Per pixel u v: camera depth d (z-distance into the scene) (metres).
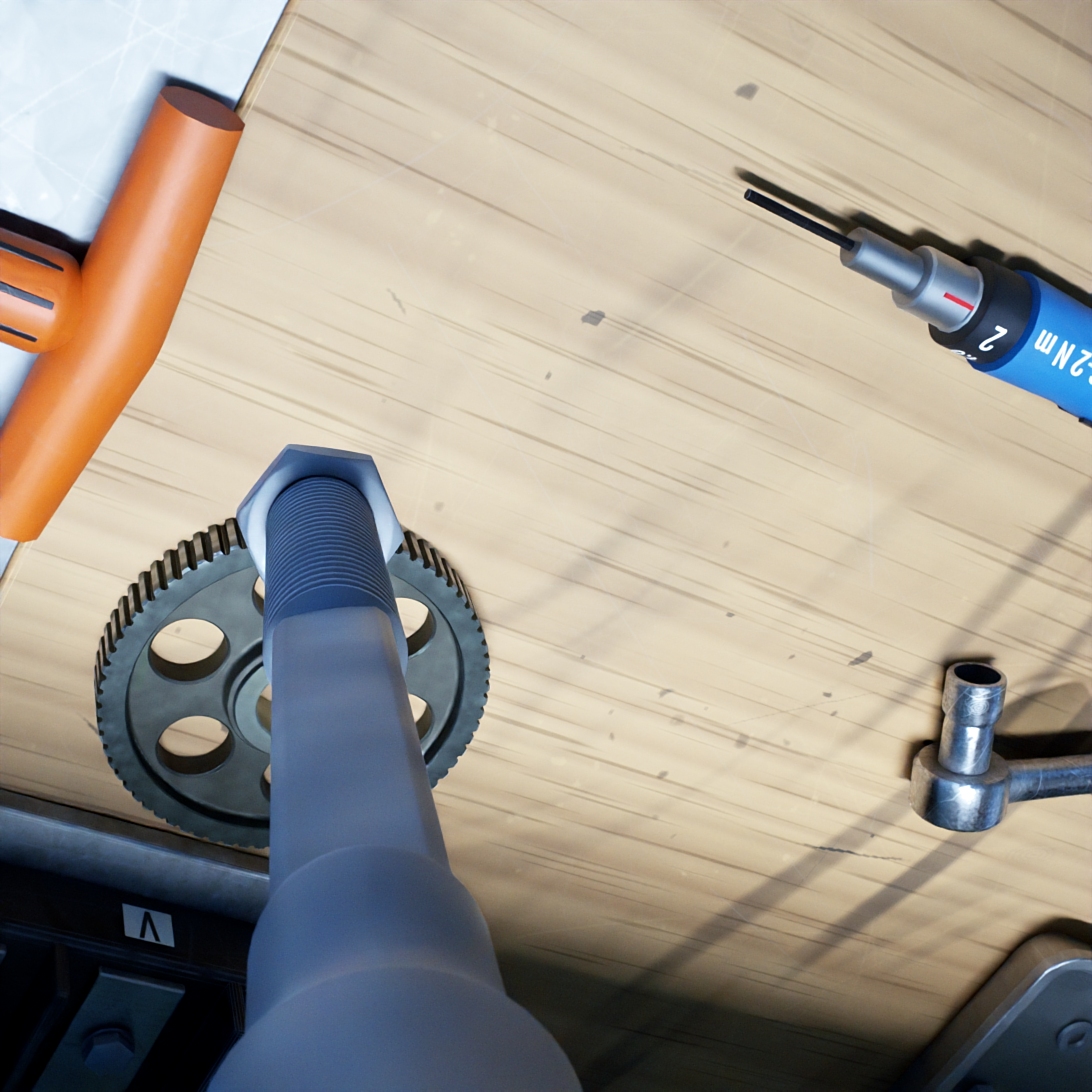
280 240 0.502
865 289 0.554
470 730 0.589
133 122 0.476
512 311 0.530
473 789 0.622
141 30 0.464
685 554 0.591
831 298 0.553
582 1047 0.703
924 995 0.734
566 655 0.601
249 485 0.540
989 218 0.551
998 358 0.546
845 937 0.705
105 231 0.471
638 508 0.577
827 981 0.716
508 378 0.542
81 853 0.585
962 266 0.537
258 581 0.559
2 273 0.464
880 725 0.651
